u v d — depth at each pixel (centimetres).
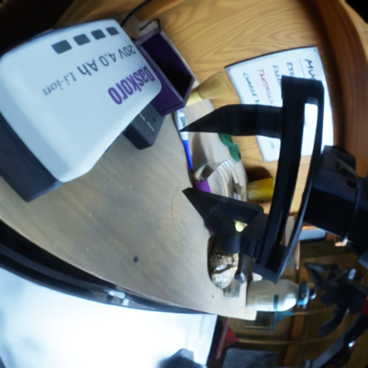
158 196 29.7
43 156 6.9
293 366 80.8
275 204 11.4
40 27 33.5
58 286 84.3
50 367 19.3
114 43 8.5
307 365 23.4
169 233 30.7
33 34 35.4
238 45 37.5
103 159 22.2
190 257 34.7
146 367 38.3
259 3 24.9
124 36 9.2
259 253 13.5
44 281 78.4
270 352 96.6
